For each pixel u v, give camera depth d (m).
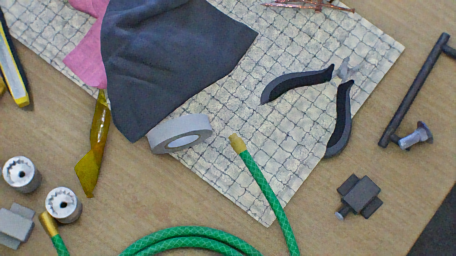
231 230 1.068
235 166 1.082
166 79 1.089
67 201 1.051
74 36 1.122
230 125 1.095
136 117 1.087
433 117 1.103
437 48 1.113
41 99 1.107
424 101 1.107
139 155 1.090
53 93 1.109
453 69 1.117
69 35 1.123
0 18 1.111
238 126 1.095
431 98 1.108
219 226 1.070
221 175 1.079
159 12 1.103
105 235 1.067
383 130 1.098
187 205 1.076
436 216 1.962
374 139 1.096
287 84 1.095
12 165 1.059
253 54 1.117
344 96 1.092
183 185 1.081
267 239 1.066
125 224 1.070
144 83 1.084
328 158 1.090
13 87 1.087
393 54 1.118
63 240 1.065
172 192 1.079
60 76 1.114
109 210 1.074
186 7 1.117
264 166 1.083
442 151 1.092
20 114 1.102
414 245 1.947
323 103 1.102
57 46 1.119
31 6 1.132
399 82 1.113
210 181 1.078
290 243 1.052
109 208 1.075
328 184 1.082
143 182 1.082
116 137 1.096
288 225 1.056
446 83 1.113
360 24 1.126
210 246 1.052
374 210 1.072
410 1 1.139
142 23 1.104
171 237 1.059
